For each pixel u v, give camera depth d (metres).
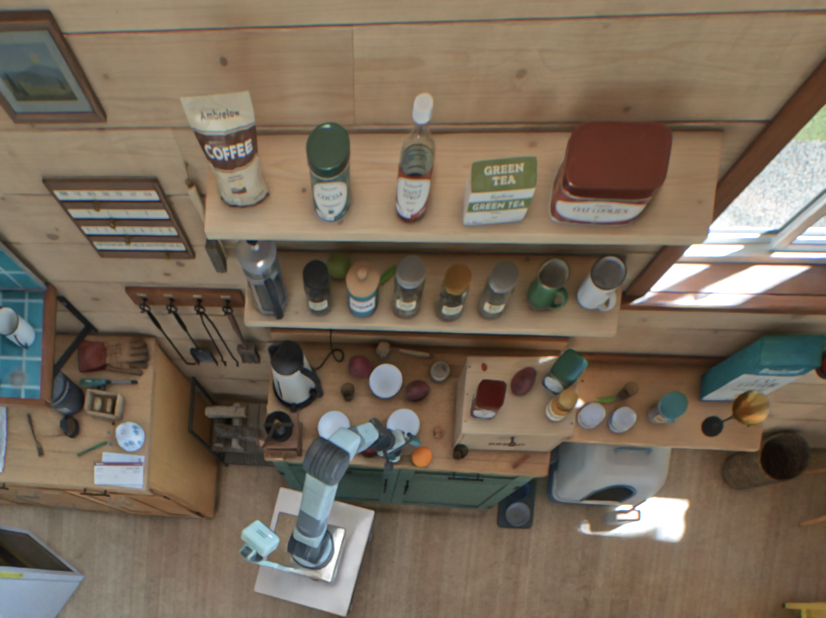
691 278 1.321
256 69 0.847
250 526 1.204
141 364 1.813
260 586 1.895
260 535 1.201
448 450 1.703
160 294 1.519
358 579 2.468
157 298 1.542
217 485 2.708
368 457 1.721
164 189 1.128
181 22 0.786
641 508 2.484
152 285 1.505
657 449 2.091
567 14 0.732
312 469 1.138
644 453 2.098
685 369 1.685
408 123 0.921
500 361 1.489
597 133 0.829
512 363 1.486
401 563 2.628
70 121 0.959
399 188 0.877
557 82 0.827
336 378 1.728
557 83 0.829
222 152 0.856
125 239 1.286
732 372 1.528
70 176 1.113
